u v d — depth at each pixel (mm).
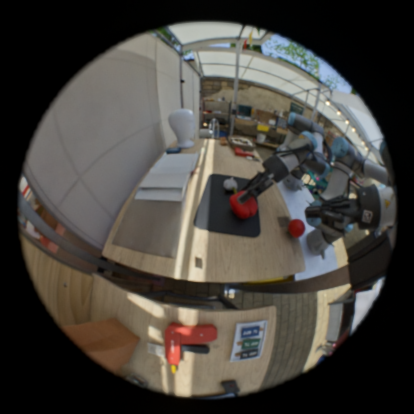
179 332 120
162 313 158
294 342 289
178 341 105
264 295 726
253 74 1125
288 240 297
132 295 172
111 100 179
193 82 1023
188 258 271
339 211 99
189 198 401
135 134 428
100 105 146
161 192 410
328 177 2278
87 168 214
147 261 257
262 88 1598
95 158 239
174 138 1006
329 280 82
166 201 391
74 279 98
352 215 69
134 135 423
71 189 162
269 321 139
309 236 346
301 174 467
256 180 267
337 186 173
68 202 154
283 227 327
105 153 281
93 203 266
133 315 139
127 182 460
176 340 106
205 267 257
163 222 337
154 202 388
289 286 183
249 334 118
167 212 361
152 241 295
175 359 69
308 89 736
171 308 168
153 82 345
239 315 160
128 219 338
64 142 84
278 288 222
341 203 100
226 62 837
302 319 460
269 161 245
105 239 325
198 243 298
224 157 614
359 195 58
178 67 478
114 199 383
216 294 764
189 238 306
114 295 159
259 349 89
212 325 141
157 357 71
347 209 84
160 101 532
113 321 101
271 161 240
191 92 1101
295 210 458
